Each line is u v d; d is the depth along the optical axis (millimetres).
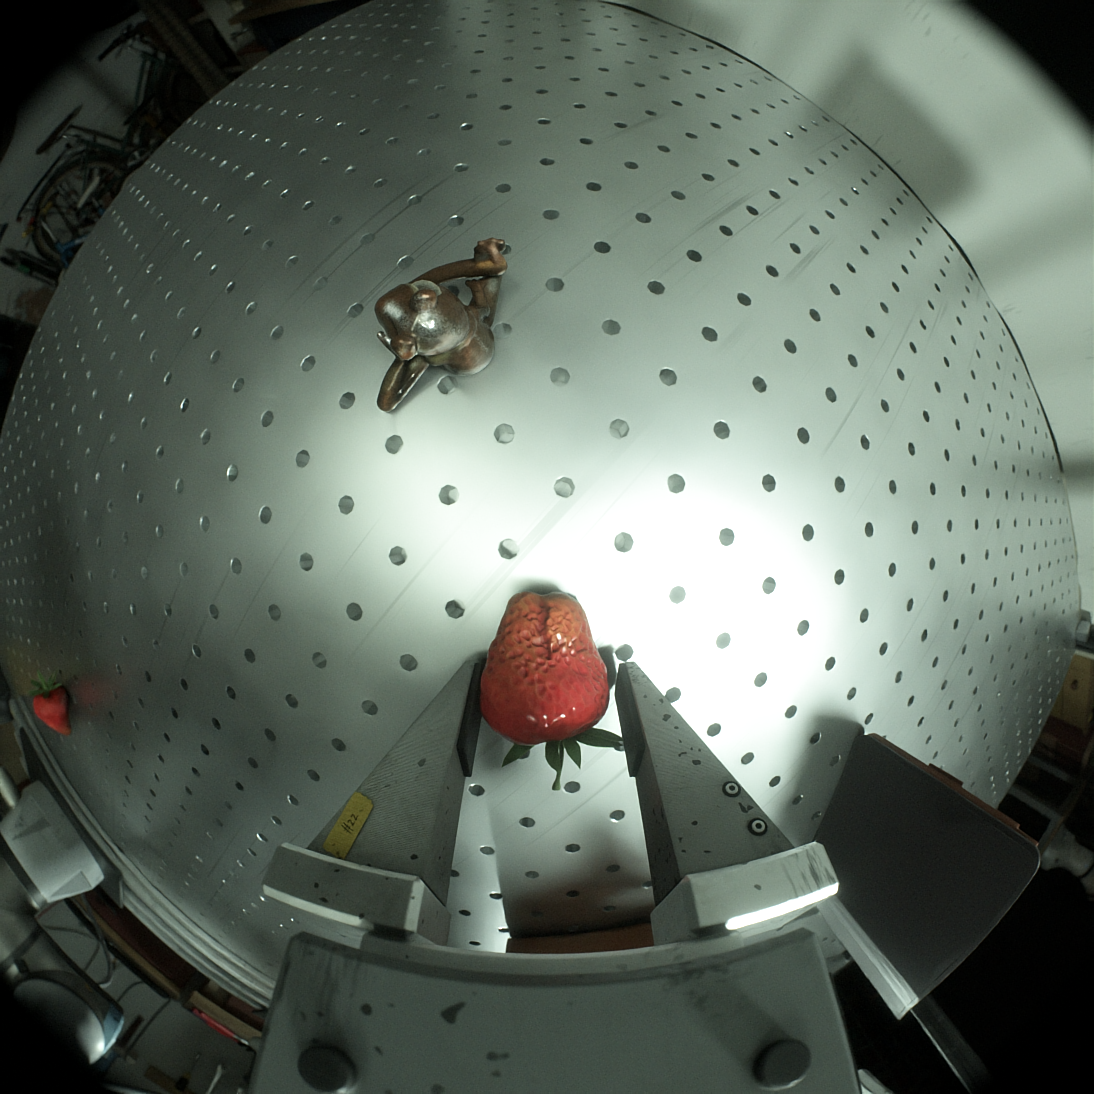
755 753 125
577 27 87
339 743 126
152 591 114
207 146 87
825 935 148
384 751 122
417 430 113
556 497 115
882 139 84
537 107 98
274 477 112
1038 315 78
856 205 104
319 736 121
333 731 121
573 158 103
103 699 118
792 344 113
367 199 102
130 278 97
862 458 116
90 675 117
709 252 108
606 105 99
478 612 118
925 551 121
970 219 80
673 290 110
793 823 131
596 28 87
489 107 98
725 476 116
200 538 113
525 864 128
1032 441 118
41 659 115
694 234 107
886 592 121
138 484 110
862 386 114
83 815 119
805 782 128
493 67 93
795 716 125
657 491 116
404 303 75
